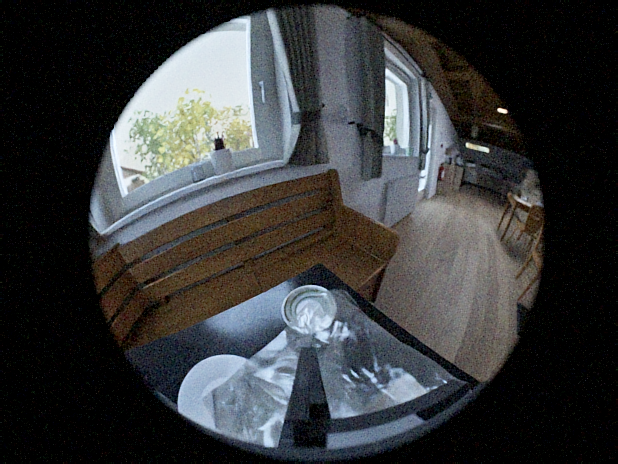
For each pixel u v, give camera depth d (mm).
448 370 106
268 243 764
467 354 440
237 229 649
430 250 1395
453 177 2794
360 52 583
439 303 848
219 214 581
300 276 325
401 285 1083
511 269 783
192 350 158
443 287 959
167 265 465
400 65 883
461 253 1250
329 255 807
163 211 437
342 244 884
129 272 328
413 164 1693
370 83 667
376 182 1282
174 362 125
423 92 1128
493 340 398
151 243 401
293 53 377
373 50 512
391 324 204
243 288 633
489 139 3371
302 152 669
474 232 1552
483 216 1975
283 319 235
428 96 1161
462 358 438
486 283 817
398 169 1463
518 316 369
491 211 2174
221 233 606
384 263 708
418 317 807
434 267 1175
